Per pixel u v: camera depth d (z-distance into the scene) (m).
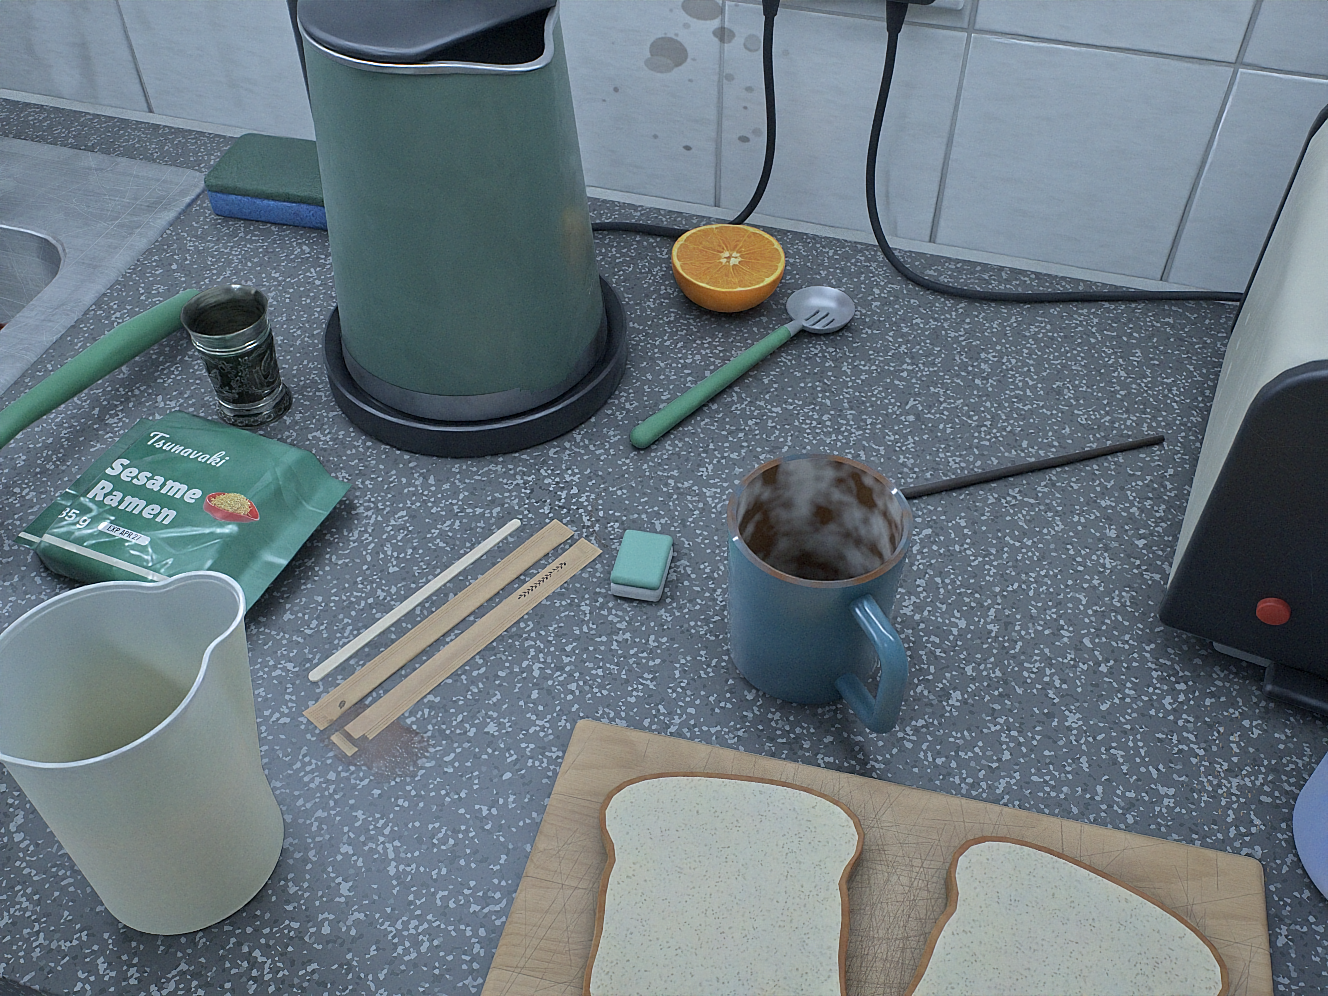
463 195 0.620
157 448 0.675
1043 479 0.704
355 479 0.705
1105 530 0.677
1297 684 0.589
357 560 0.664
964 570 0.658
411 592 0.649
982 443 0.724
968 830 0.537
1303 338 0.508
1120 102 0.751
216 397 0.753
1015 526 0.679
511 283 0.656
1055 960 0.484
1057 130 0.774
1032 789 0.568
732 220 0.854
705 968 0.482
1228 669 0.614
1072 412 0.742
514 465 0.713
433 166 0.608
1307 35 0.694
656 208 0.890
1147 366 0.770
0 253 0.896
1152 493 0.696
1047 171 0.795
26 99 0.996
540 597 0.645
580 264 0.696
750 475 0.575
